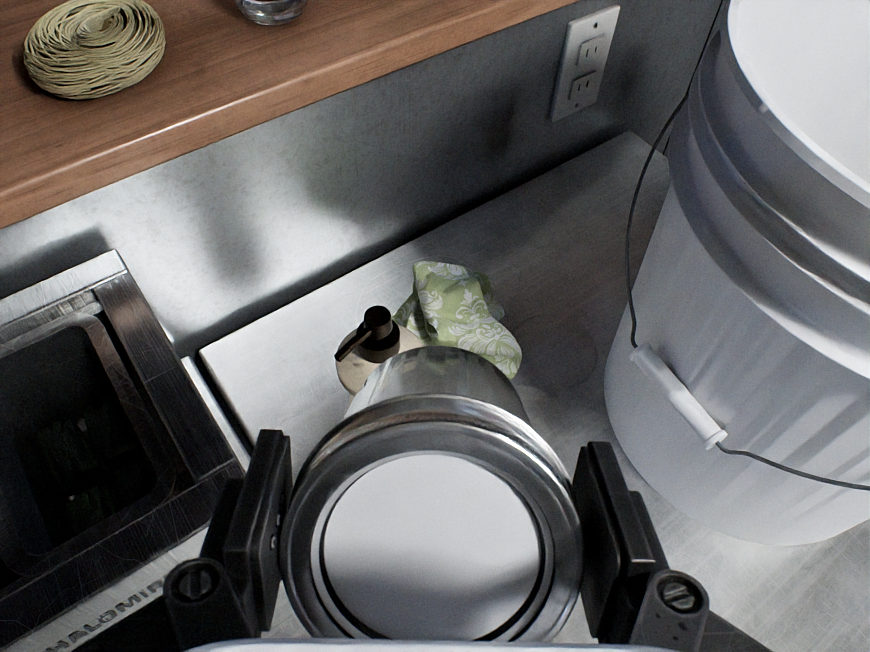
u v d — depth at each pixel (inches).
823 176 11.14
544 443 6.34
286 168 21.98
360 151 23.54
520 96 26.92
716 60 14.92
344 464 5.79
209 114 17.92
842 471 16.01
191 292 23.26
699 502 20.60
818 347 12.95
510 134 28.31
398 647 4.03
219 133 18.51
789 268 12.95
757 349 14.80
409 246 28.27
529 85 26.77
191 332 24.69
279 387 24.05
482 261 27.90
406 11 21.08
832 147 21.10
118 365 17.35
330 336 25.43
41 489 17.96
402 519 6.09
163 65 19.00
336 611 6.23
